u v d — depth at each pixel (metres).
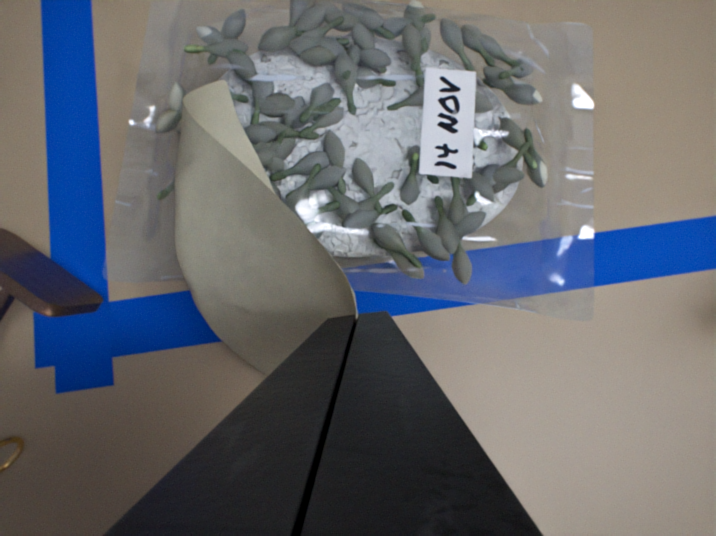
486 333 0.232
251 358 0.209
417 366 0.081
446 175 0.189
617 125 0.252
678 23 0.263
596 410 0.227
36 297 0.187
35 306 0.187
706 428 0.226
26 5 0.260
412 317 0.233
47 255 0.236
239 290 0.170
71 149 0.245
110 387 0.226
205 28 0.204
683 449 0.224
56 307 0.190
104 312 0.231
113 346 0.229
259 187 0.147
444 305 0.234
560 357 0.231
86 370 0.226
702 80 0.258
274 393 0.078
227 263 0.167
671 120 0.253
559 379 0.229
